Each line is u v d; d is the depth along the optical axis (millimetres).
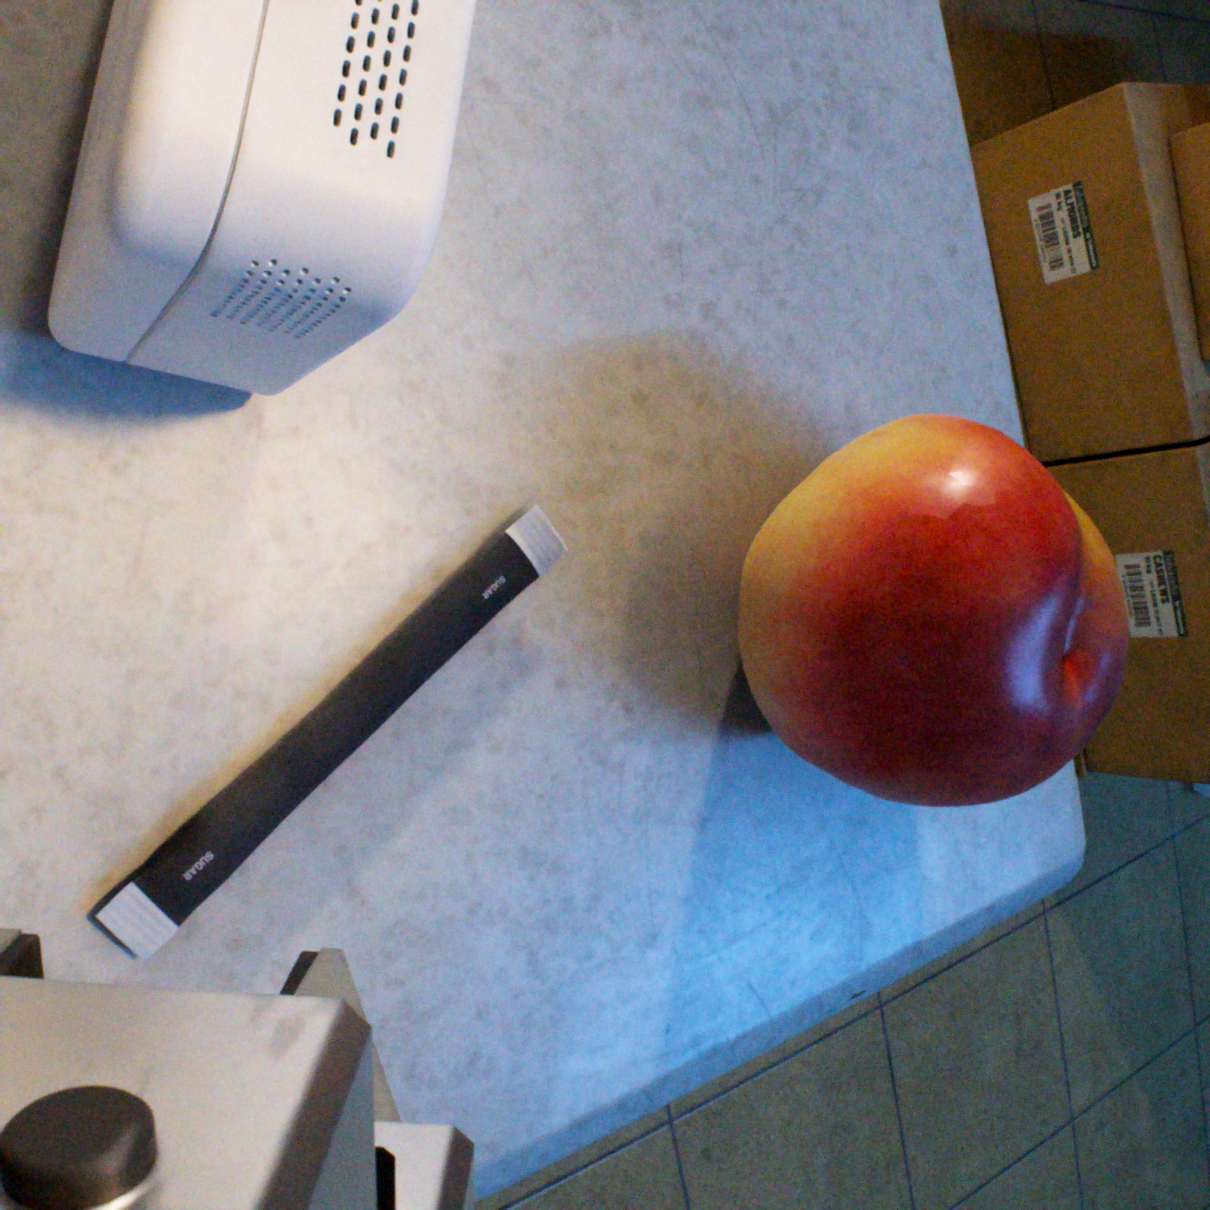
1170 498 1246
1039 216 1292
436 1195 71
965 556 205
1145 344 1224
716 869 260
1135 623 1323
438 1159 74
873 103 293
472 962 229
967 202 311
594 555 246
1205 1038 1815
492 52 237
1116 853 1692
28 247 190
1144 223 1188
